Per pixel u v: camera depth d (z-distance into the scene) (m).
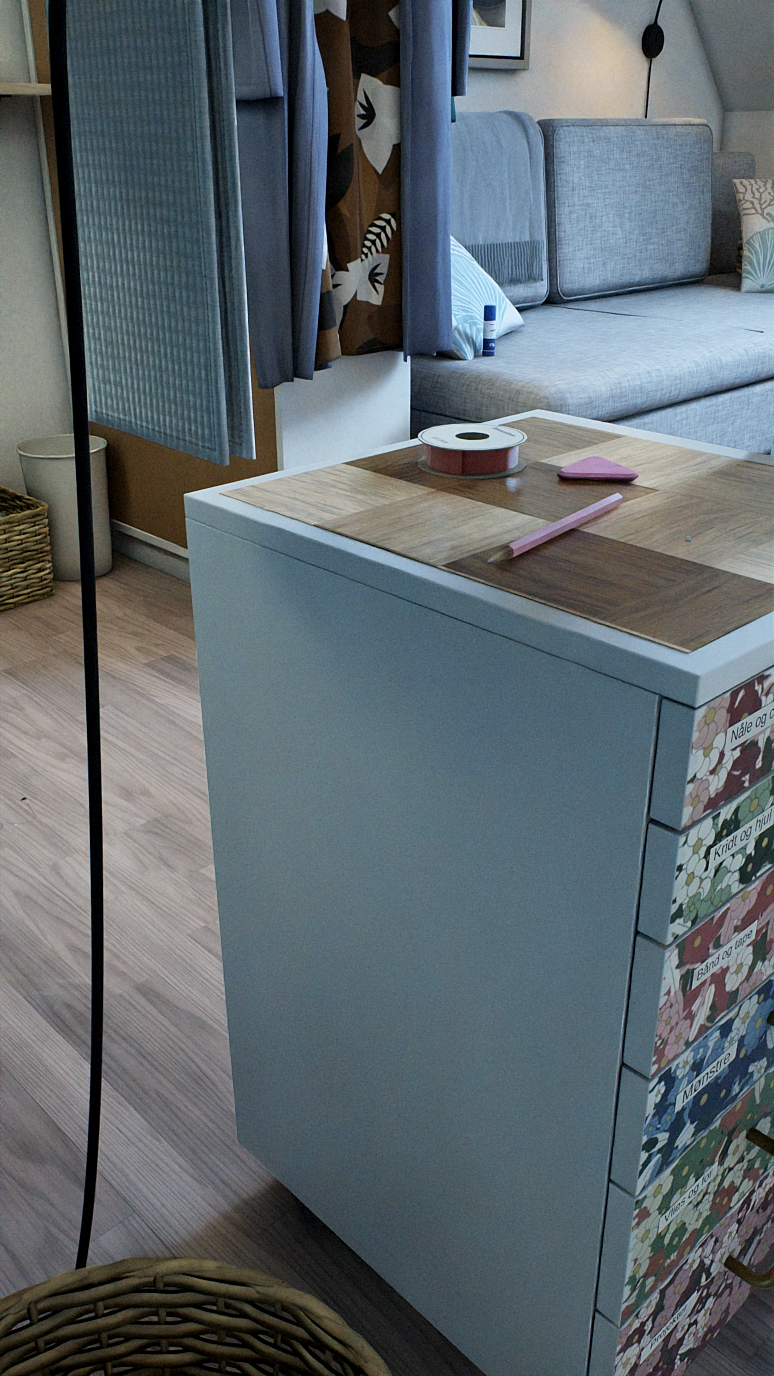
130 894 1.439
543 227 2.850
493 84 3.073
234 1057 0.960
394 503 0.733
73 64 0.591
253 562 0.722
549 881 0.612
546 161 2.870
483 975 0.679
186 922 1.387
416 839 0.686
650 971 0.580
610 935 0.591
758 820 0.595
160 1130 1.099
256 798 0.806
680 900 0.561
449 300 2.035
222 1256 0.976
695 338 2.515
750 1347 0.901
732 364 2.462
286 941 0.837
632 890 0.570
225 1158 1.069
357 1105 0.834
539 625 0.561
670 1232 0.698
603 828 0.571
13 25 2.198
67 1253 0.980
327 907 0.782
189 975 1.300
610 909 0.585
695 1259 0.747
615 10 3.302
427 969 0.718
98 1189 1.039
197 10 0.511
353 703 0.690
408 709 0.654
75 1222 1.007
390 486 0.767
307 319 1.838
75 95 0.598
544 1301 0.736
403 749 0.669
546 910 0.621
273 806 0.793
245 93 1.678
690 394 2.394
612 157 2.991
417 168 1.916
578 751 0.568
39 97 2.241
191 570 0.778
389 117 1.879
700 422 2.471
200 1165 1.062
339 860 0.753
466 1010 0.702
